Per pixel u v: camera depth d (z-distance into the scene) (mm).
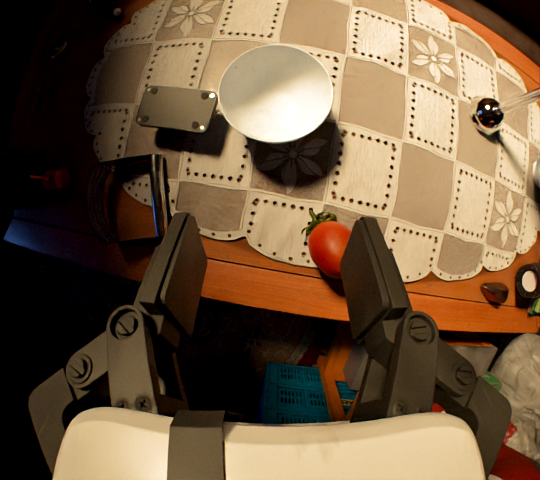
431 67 238
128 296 863
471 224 278
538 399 392
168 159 281
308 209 284
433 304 306
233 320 863
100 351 54
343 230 235
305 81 230
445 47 230
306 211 285
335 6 225
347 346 708
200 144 274
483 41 215
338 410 570
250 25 237
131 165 280
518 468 128
